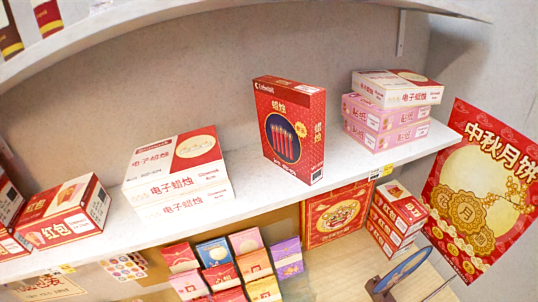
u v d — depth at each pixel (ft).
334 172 1.390
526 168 1.122
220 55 1.271
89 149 1.278
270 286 2.031
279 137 1.312
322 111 1.060
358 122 1.493
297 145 1.210
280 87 1.079
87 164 1.328
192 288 1.962
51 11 0.509
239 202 1.266
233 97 1.471
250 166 1.517
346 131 1.729
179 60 1.200
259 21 1.215
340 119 1.892
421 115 1.466
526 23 0.773
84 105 1.106
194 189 1.145
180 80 1.276
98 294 2.204
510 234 1.334
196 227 1.155
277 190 1.314
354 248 2.792
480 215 1.649
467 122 1.585
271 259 2.802
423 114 1.472
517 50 0.928
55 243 1.041
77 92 1.041
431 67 1.772
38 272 0.922
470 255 1.816
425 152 1.505
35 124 1.000
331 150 1.577
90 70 1.008
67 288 1.939
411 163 2.484
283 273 2.284
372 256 2.663
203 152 1.159
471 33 1.229
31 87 0.870
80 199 1.008
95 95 1.106
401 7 1.362
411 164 2.488
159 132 1.424
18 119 0.918
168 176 1.045
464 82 1.489
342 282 2.456
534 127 0.995
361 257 2.676
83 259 1.003
